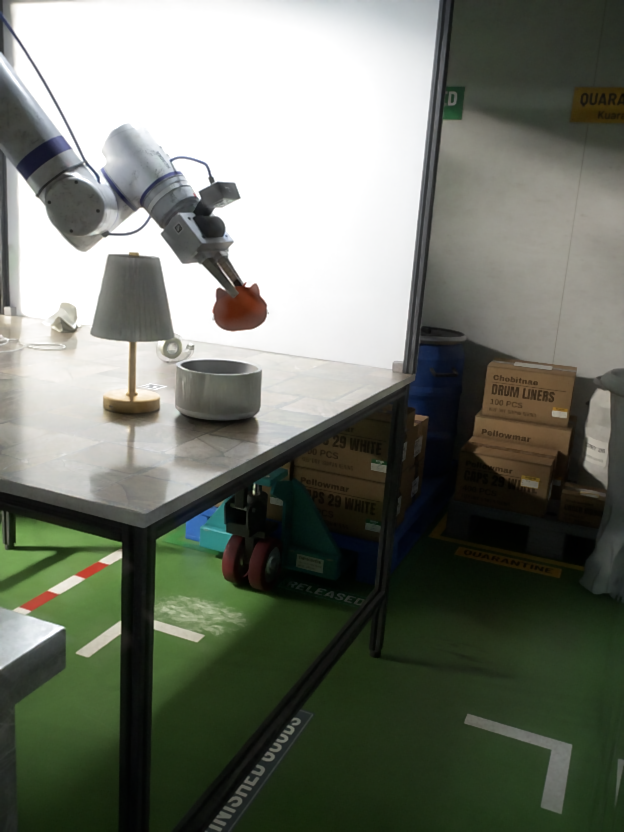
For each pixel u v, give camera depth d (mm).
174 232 1428
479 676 2241
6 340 2167
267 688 2111
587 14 3259
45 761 1777
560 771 1866
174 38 2216
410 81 1978
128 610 1071
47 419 1416
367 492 2724
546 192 3457
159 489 1104
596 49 3271
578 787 1817
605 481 3212
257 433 1424
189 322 2379
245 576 2700
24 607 2437
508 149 3483
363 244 2111
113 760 1795
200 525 2992
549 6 3308
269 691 2098
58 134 1319
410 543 3088
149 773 1154
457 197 3610
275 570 2692
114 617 2418
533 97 3402
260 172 2190
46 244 2539
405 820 1678
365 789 1761
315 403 1688
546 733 2006
